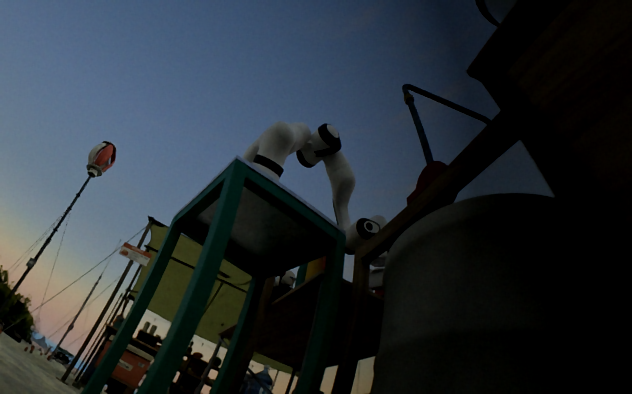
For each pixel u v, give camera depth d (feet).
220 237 1.813
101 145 16.757
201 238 3.005
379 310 1.812
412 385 0.671
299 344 3.271
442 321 0.666
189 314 1.583
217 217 1.924
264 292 3.235
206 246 1.845
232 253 2.918
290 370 13.602
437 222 0.930
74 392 7.206
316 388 1.269
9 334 18.273
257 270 2.817
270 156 2.692
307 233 2.098
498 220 0.530
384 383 0.894
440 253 0.841
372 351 2.139
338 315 2.316
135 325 2.587
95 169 16.280
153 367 1.499
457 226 0.768
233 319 14.329
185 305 1.634
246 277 9.703
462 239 0.713
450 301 0.664
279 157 2.657
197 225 3.062
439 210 0.937
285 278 3.557
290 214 1.980
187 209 2.850
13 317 27.922
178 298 16.421
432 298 0.792
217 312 14.864
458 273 0.674
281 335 3.420
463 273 0.644
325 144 2.821
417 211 1.226
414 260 1.048
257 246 2.664
